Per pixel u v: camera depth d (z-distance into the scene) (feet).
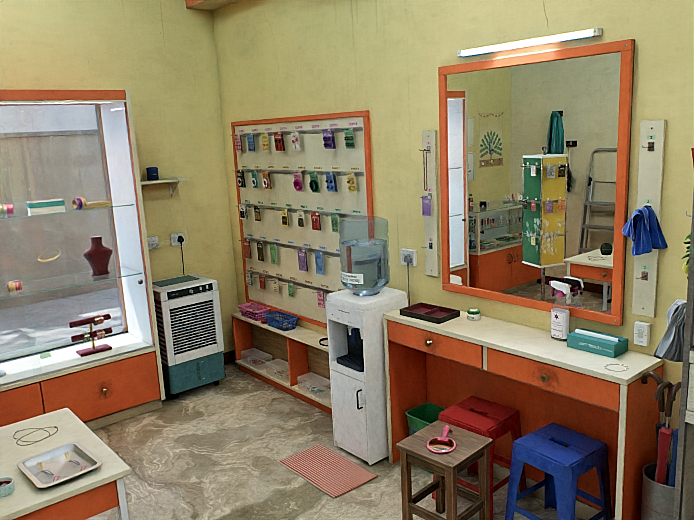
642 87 7.806
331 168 12.663
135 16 14.049
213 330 14.830
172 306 14.076
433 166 10.580
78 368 12.735
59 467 6.740
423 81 10.497
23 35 12.677
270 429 12.862
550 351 8.604
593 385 7.929
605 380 7.792
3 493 6.221
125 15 13.907
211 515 10.027
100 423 13.319
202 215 15.710
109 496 6.627
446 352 9.792
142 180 14.511
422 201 10.788
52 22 12.987
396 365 11.041
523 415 10.025
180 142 15.098
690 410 6.892
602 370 7.865
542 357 8.429
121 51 13.949
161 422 13.431
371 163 11.808
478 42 9.537
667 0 7.420
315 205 13.279
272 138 14.080
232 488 10.769
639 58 7.775
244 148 15.051
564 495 8.285
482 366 9.314
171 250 15.297
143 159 14.571
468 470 10.809
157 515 10.100
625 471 7.853
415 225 11.203
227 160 15.856
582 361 8.190
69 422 7.834
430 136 10.518
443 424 9.497
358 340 11.518
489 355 9.141
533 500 9.998
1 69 12.504
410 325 10.295
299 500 10.318
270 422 13.176
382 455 11.365
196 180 15.488
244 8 14.145
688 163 7.547
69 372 12.630
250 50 14.245
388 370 10.928
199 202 15.613
